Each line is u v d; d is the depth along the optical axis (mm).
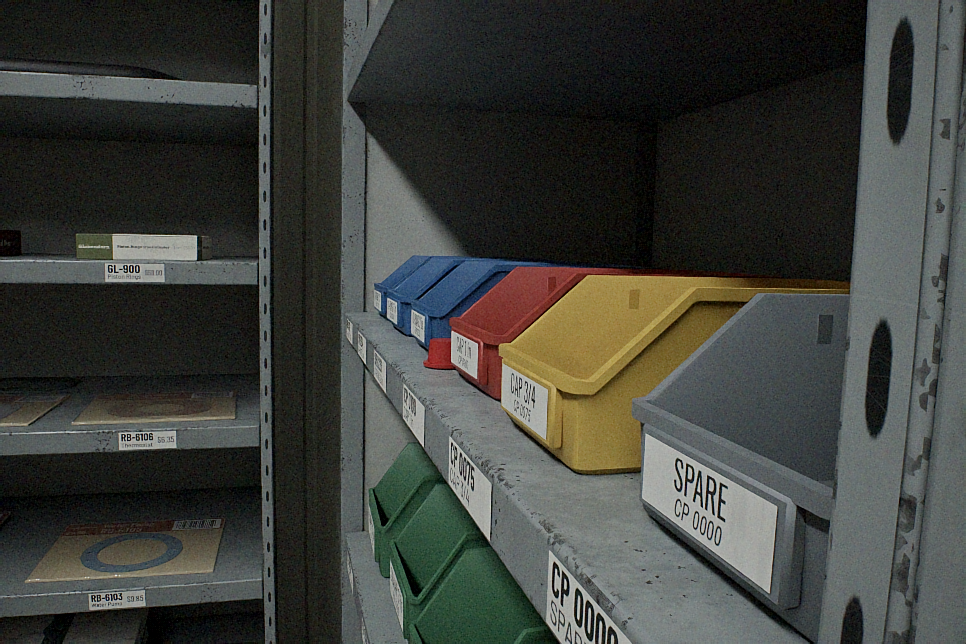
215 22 1360
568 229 1034
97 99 935
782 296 255
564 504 257
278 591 1543
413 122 961
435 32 616
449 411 397
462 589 638
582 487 275
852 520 100
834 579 103
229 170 1397
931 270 88
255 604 1506
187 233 1391
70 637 1185
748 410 255
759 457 180
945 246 87
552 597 225
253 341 1446
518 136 1000
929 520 88
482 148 989
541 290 526
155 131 1206
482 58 699
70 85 924
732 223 873
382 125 951
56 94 921
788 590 164
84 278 955
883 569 95
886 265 94
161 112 1024
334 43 1463
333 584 1590
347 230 949
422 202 976
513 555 264
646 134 1041
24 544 1144
